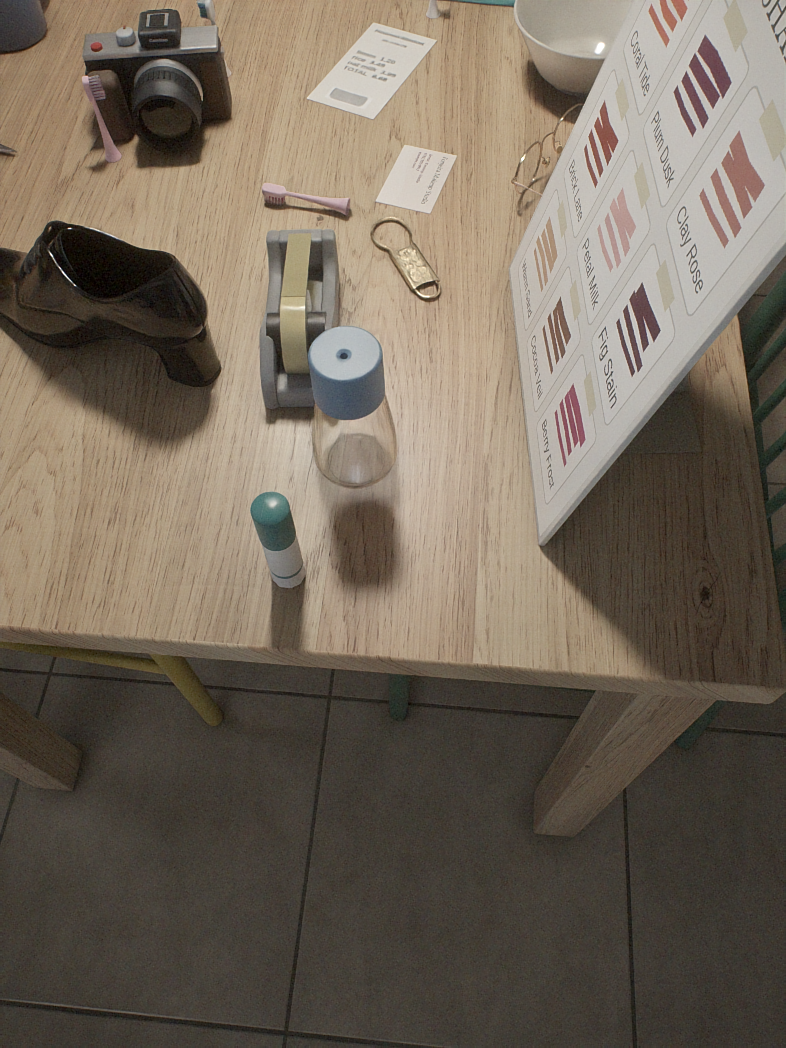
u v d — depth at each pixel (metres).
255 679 1.356
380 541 0.627
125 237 0.788
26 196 0.818
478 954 1.159
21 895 1.206
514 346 0.715
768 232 0.383
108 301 0.631
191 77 0.817
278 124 0.864
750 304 1.724
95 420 0.686
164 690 1.350
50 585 0.614
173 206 0.807
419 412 0.683
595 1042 1.106
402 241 0.779
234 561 0.621
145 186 0.822
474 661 0.580
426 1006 1.130
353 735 1.309
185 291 0.618
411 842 1.231
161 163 0.838
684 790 1.259
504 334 0.722
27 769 1.155
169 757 1.298
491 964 1.152
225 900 1.198
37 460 0.668
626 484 0.646
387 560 0.619
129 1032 1.122
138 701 1.342
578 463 0.563
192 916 1.189
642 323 0.494
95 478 0.658
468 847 1.226
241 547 0.626
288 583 0.601
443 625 0.593
